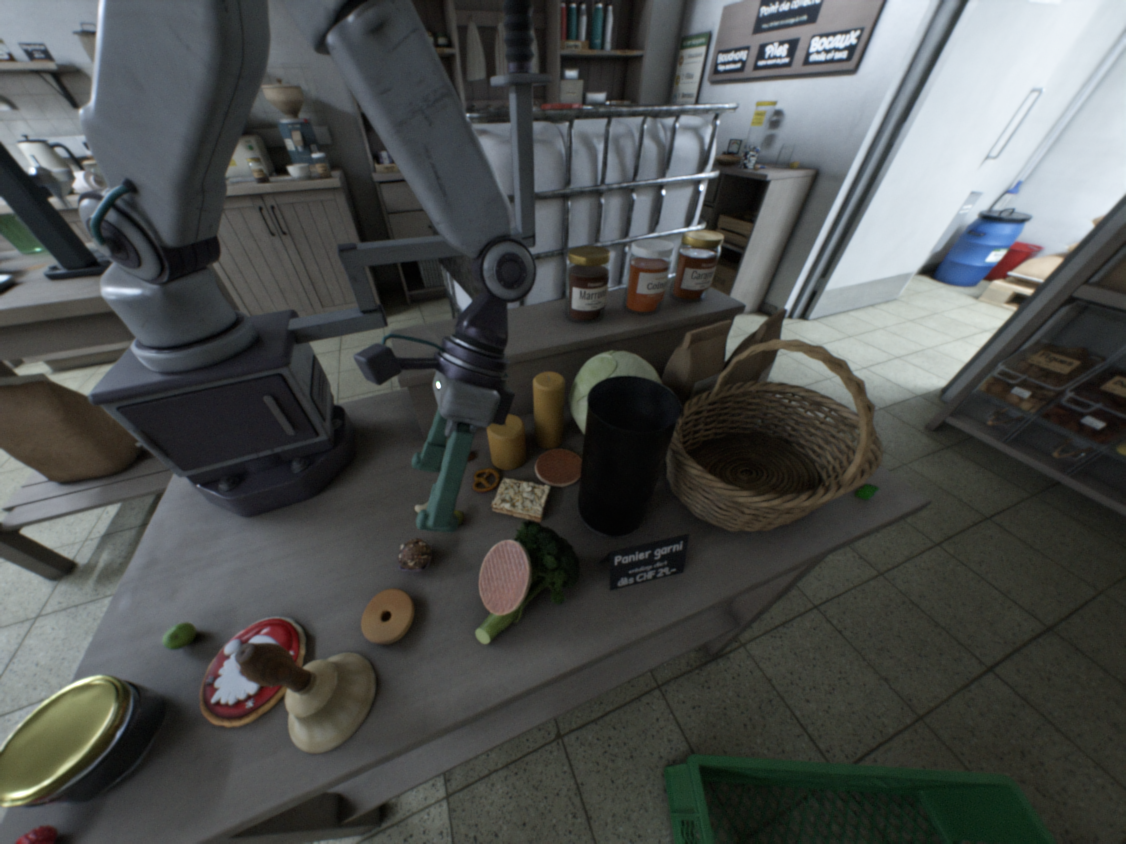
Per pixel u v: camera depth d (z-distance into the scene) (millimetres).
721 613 900
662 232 1650
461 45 2363
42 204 830
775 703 955
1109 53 2388
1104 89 2508
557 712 761
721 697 967
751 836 784
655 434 355
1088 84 2497
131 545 1350
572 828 798
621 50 2509
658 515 512
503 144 1222
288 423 487
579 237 1517
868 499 524
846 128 1967
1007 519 1350
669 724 928
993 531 1314
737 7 2293
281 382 457
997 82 1865
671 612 415
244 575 459
